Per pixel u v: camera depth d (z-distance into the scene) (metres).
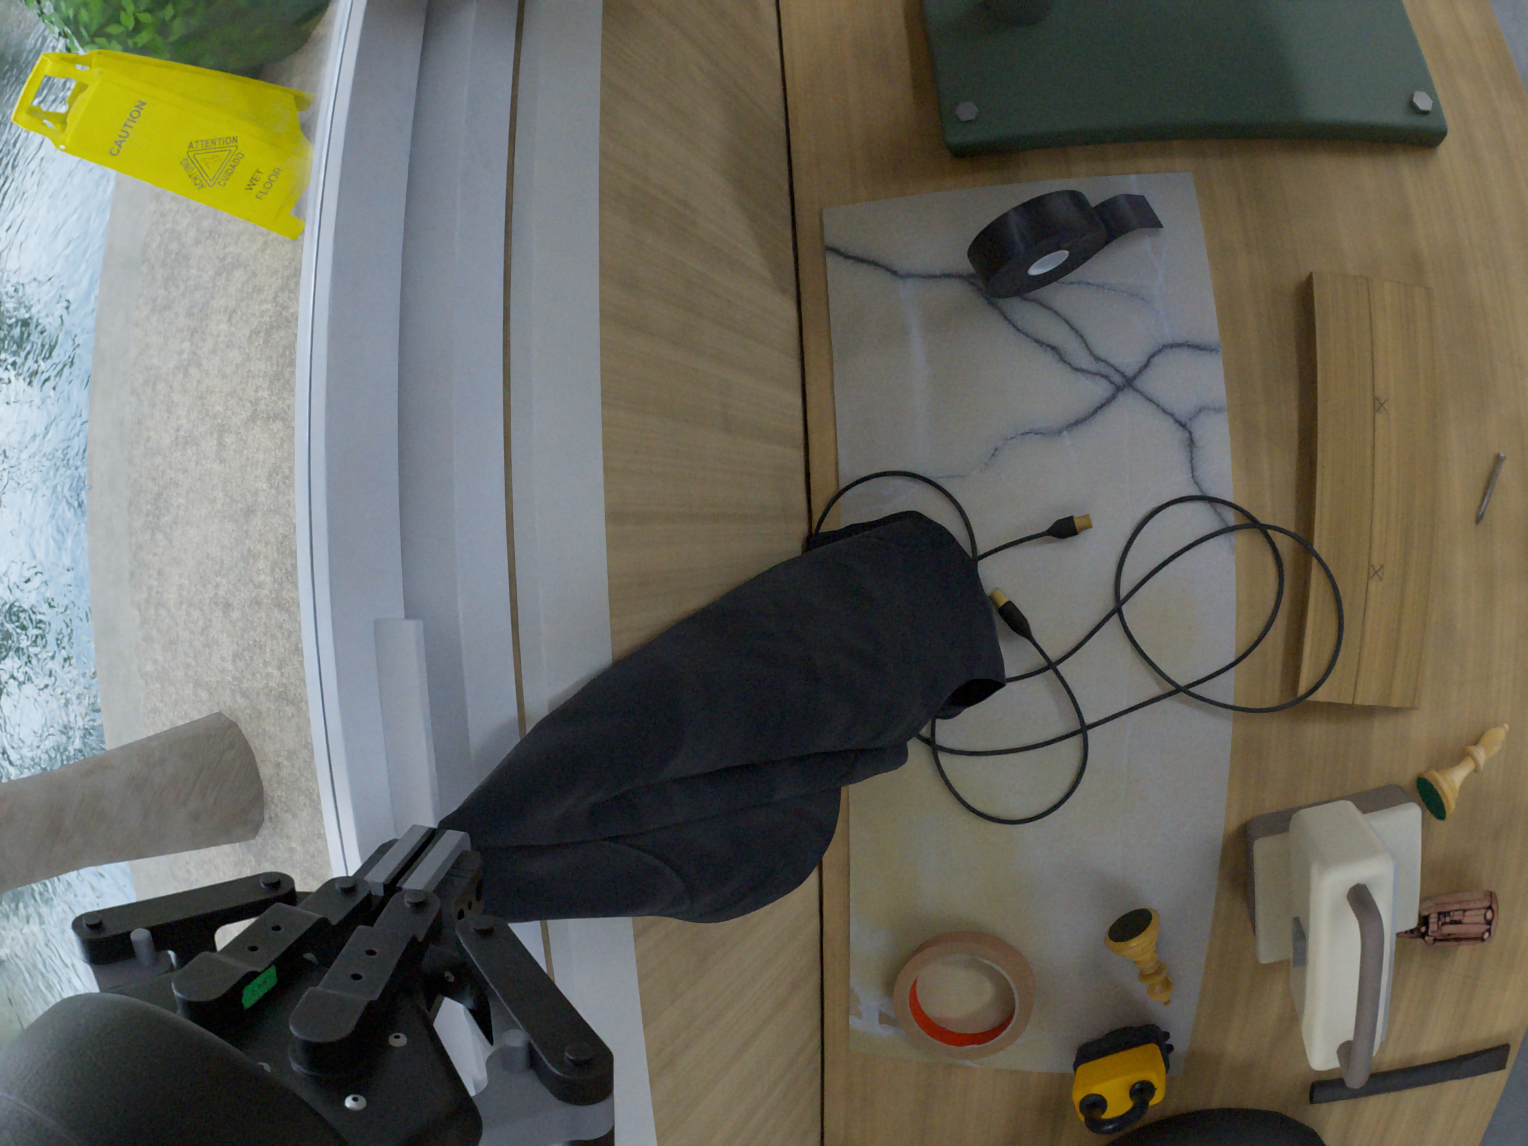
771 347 0.538
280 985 0.136
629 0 0.379
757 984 0.500
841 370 0.564
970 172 0.518
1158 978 0.468
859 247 0.552
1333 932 0.301
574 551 0.327
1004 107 0.475
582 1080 0.126
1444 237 0.379
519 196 0.304
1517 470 0.371
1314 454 0.429
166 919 0.145
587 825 0.267
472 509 0.295
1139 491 0.487
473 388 0.294
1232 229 0.447
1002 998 0.536
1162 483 0.481
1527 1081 0.878
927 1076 0.563
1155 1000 0.474
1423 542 0.393
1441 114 0.345
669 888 0.283
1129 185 0.472
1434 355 0.380
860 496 0.564
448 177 0.284
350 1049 0.117
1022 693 0.525
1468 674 0.394
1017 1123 0.533
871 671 0.397
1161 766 0.488
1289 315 0.437
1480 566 0.388
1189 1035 0.478
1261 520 0.456
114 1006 0.085
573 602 0.326
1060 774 0.517
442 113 0.285
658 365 0.410
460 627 0.289
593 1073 0.128
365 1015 0.125
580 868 0.262
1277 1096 0.446
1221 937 0.471
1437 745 0.405
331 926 0.159
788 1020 0.546
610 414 0.372
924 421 0.543
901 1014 0.549
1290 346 0.439
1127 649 0.496
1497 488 0.379
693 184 0.445
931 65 0.521
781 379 0.552
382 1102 0.112
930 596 0.498
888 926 0.570
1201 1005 0.476
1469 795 0.393
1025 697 0.525
